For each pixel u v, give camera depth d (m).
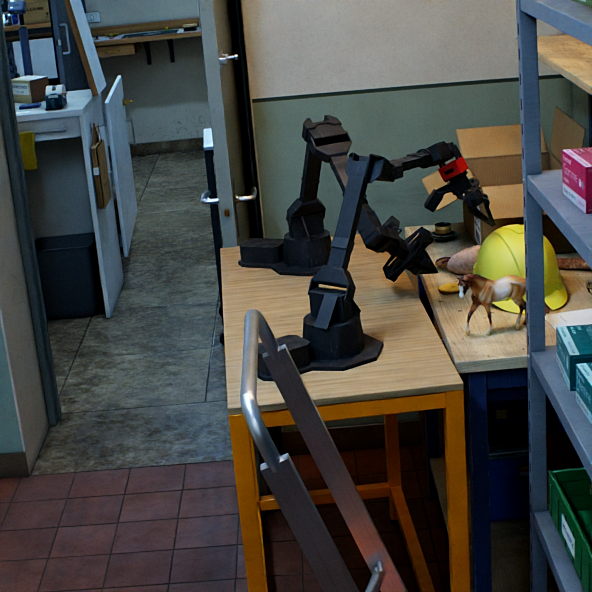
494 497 3.451
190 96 9.439
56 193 6.252
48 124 5.647
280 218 4.081
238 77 4.154
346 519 2.072
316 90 3.946
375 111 3.970
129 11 9.222
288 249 3.265
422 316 2.854
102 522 3.998
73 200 6.265
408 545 3.431
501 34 3.894
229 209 3.616
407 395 2.469
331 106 3.963
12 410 4.290
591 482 3.029
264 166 4.024
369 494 3.779
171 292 6.240
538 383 2.599
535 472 2.667
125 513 4.045
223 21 3.716
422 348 2.664
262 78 3.931
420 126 3.988
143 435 4.622
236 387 2.549
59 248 6.097
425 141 4.004
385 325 2.819
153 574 3.662
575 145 3.301
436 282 3.190
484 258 2.988
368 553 2.094
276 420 2.469
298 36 3.889
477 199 2.900
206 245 7.000
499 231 2.994
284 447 4.340
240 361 2.685
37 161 5.671
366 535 2.083
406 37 3.894
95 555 3.796
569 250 3.325
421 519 3.840
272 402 2.459
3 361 4.230
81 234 6.079
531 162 2.445
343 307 2.613
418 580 3.259
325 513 3.934
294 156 4.014
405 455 4.276
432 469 3.831
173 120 9.497
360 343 2.649
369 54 3.910
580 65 2.967
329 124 3.052
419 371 2.544
